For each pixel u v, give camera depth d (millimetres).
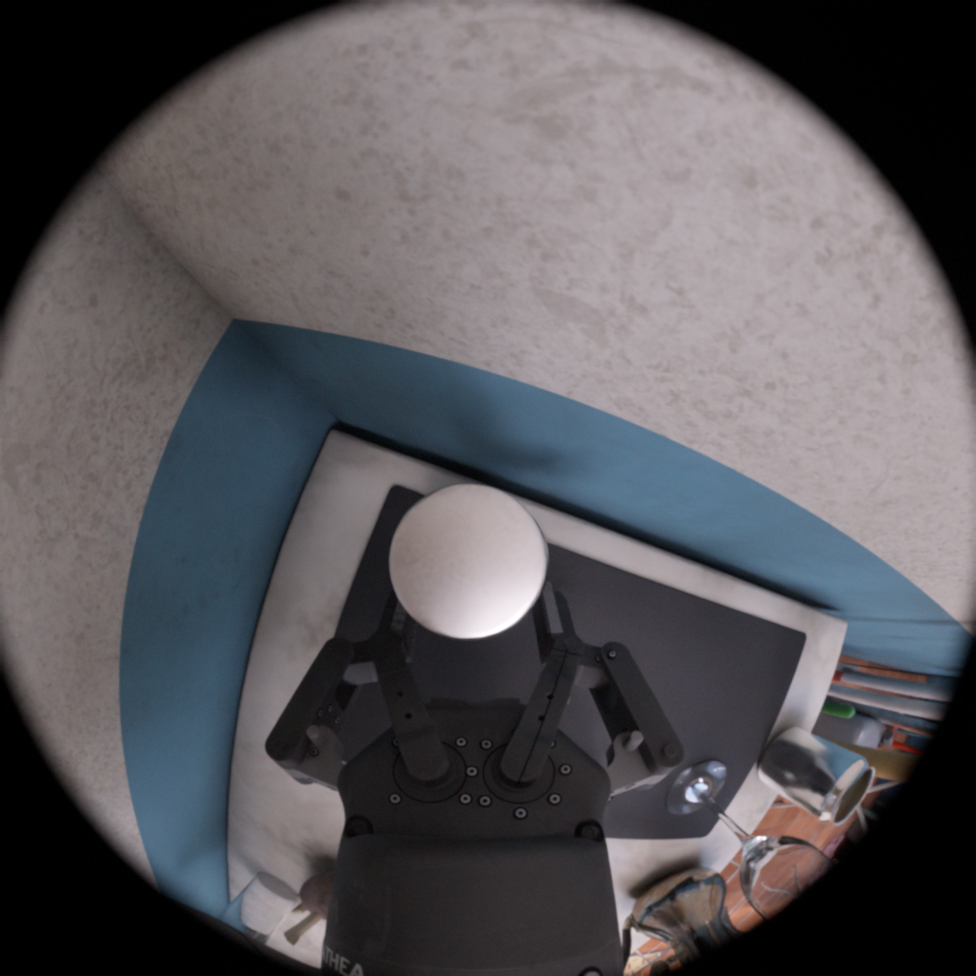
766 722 198
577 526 248
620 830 188
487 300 84
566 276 66
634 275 57
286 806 203
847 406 51
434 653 232
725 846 166
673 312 62
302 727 85
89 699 74
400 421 224
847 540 105
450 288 83
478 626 99
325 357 158
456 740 89
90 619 85
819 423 63
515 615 99
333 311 112
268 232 71
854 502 79
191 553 162
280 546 261
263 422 197
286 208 61
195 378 131
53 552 63
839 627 210
